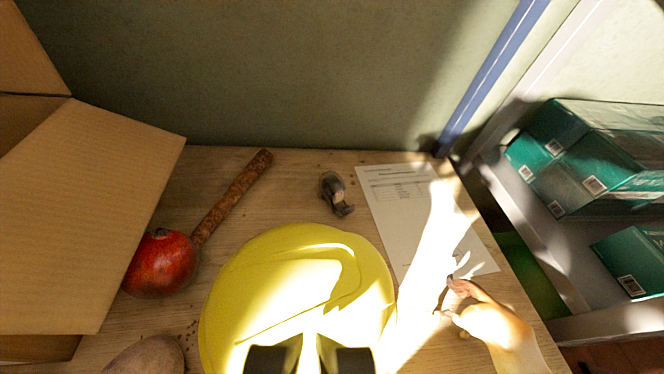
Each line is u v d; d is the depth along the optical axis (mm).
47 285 192
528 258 838
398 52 433
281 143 579
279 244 237
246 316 203
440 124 571
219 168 514
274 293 205
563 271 398
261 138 563
